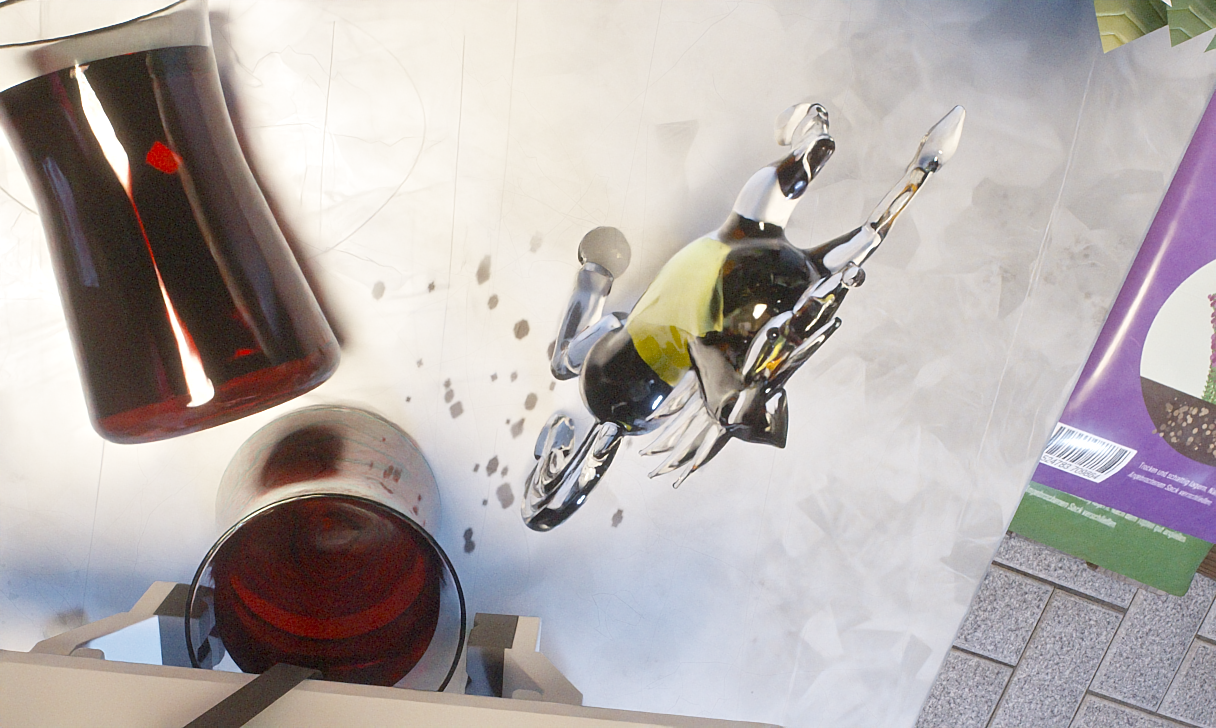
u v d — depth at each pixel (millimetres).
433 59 296
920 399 350
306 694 208
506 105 302
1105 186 343
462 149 303
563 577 343
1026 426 360
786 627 363
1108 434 985
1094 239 347
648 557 347
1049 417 361
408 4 291
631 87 307
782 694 369
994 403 356
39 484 305
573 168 310
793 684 369
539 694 228
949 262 340
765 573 356
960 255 340
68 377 299
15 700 199
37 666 209
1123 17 211
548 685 232
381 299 310
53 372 298
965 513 364
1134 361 961
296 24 287
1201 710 1498
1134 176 344
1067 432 989
